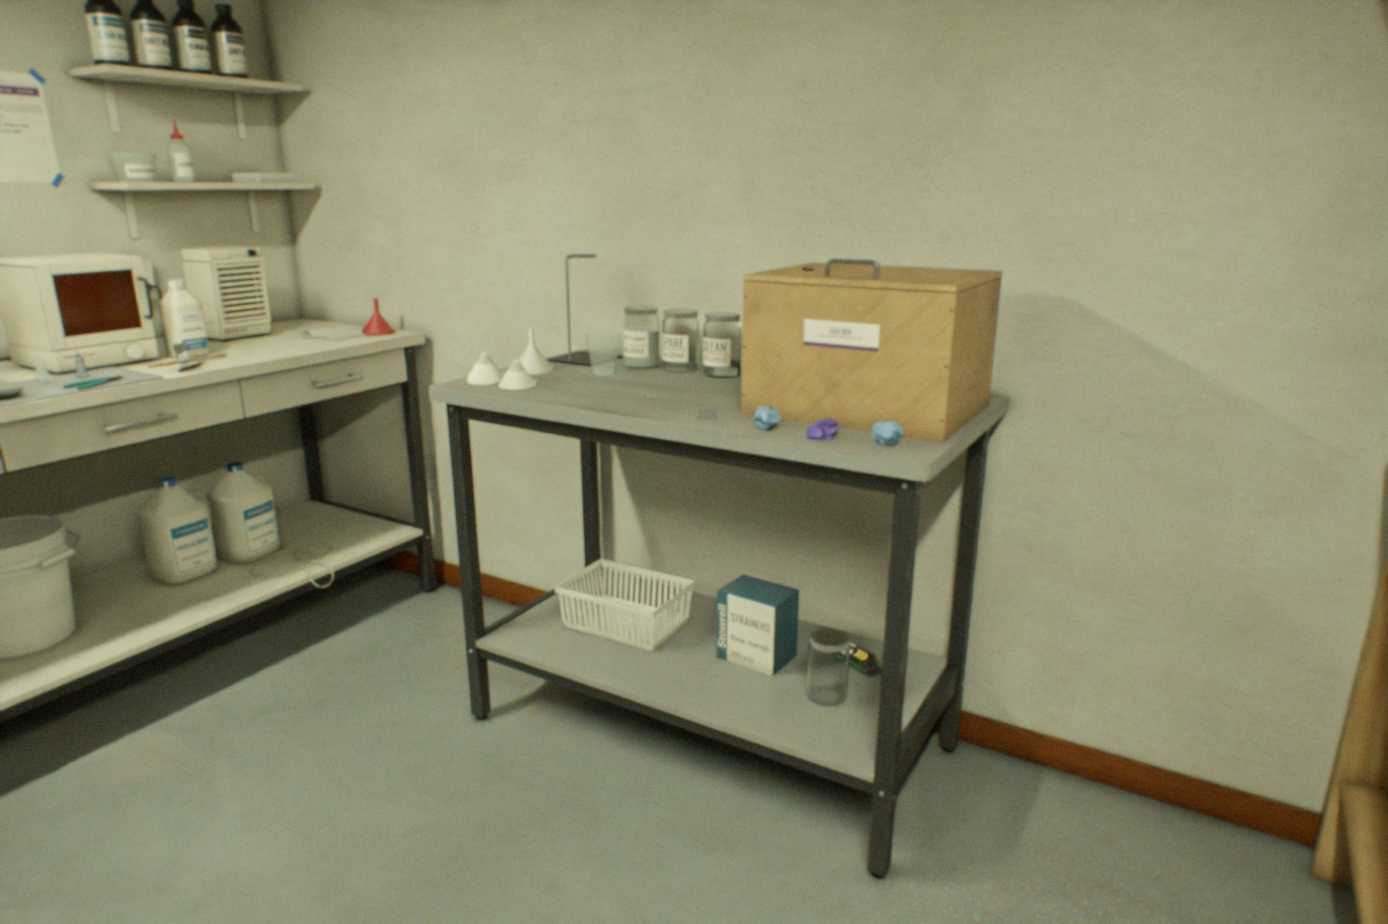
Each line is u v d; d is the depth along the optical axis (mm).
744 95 2163
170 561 2604
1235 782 1977
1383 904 1455
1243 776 1965
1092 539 2004
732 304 2324
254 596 2551
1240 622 1890
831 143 2083
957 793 2094
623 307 2504
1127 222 1811
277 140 3055
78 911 1756
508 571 3022
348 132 2888
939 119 1947
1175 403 1849
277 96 3018
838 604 2387
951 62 1905
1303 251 1673
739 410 1888
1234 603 1887
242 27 2894
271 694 2505
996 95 1876
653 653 2238
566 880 1833
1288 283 1698
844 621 2391
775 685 2094
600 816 2019
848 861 1884
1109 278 1853
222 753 2244
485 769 2182
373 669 2634
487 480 2963
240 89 2846
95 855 1903
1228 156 1696
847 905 1768
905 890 1806
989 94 1883
